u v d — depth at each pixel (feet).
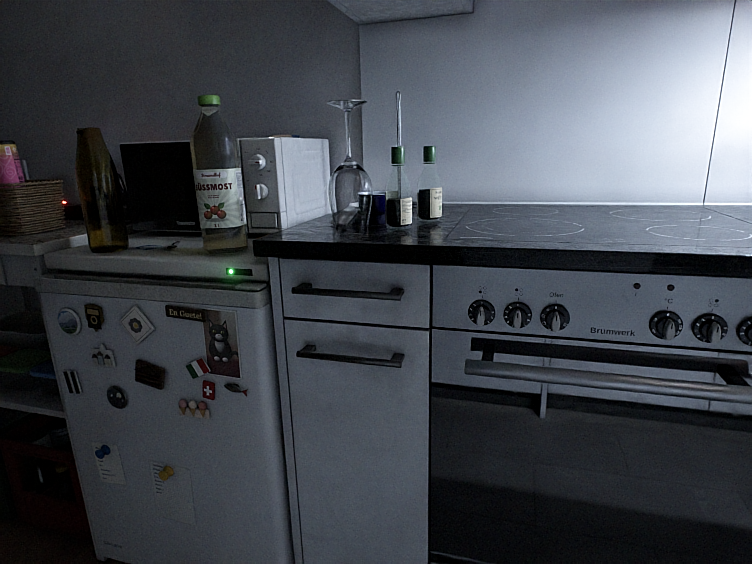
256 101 4.557
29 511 4.564
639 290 2.258
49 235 3.704
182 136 4.884
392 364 2.592
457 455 2.788
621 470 2.847
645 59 3.568
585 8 3.591
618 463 2.911
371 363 2.628
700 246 2.233
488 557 2.914
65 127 5.272
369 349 2.756
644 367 2.355
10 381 4.354
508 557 2.873
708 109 3.538
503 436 3.213
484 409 2.661
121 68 4.879
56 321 3.311
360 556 3.190
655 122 3.655
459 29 3.873
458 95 4.007
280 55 4.373
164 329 3.051
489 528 2.857
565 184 3.951
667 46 3.509
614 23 3.564
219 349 2.963
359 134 4.357
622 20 3.545
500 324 2.495
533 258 2.295
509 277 2.417
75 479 4.237
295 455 3.121
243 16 4.376
